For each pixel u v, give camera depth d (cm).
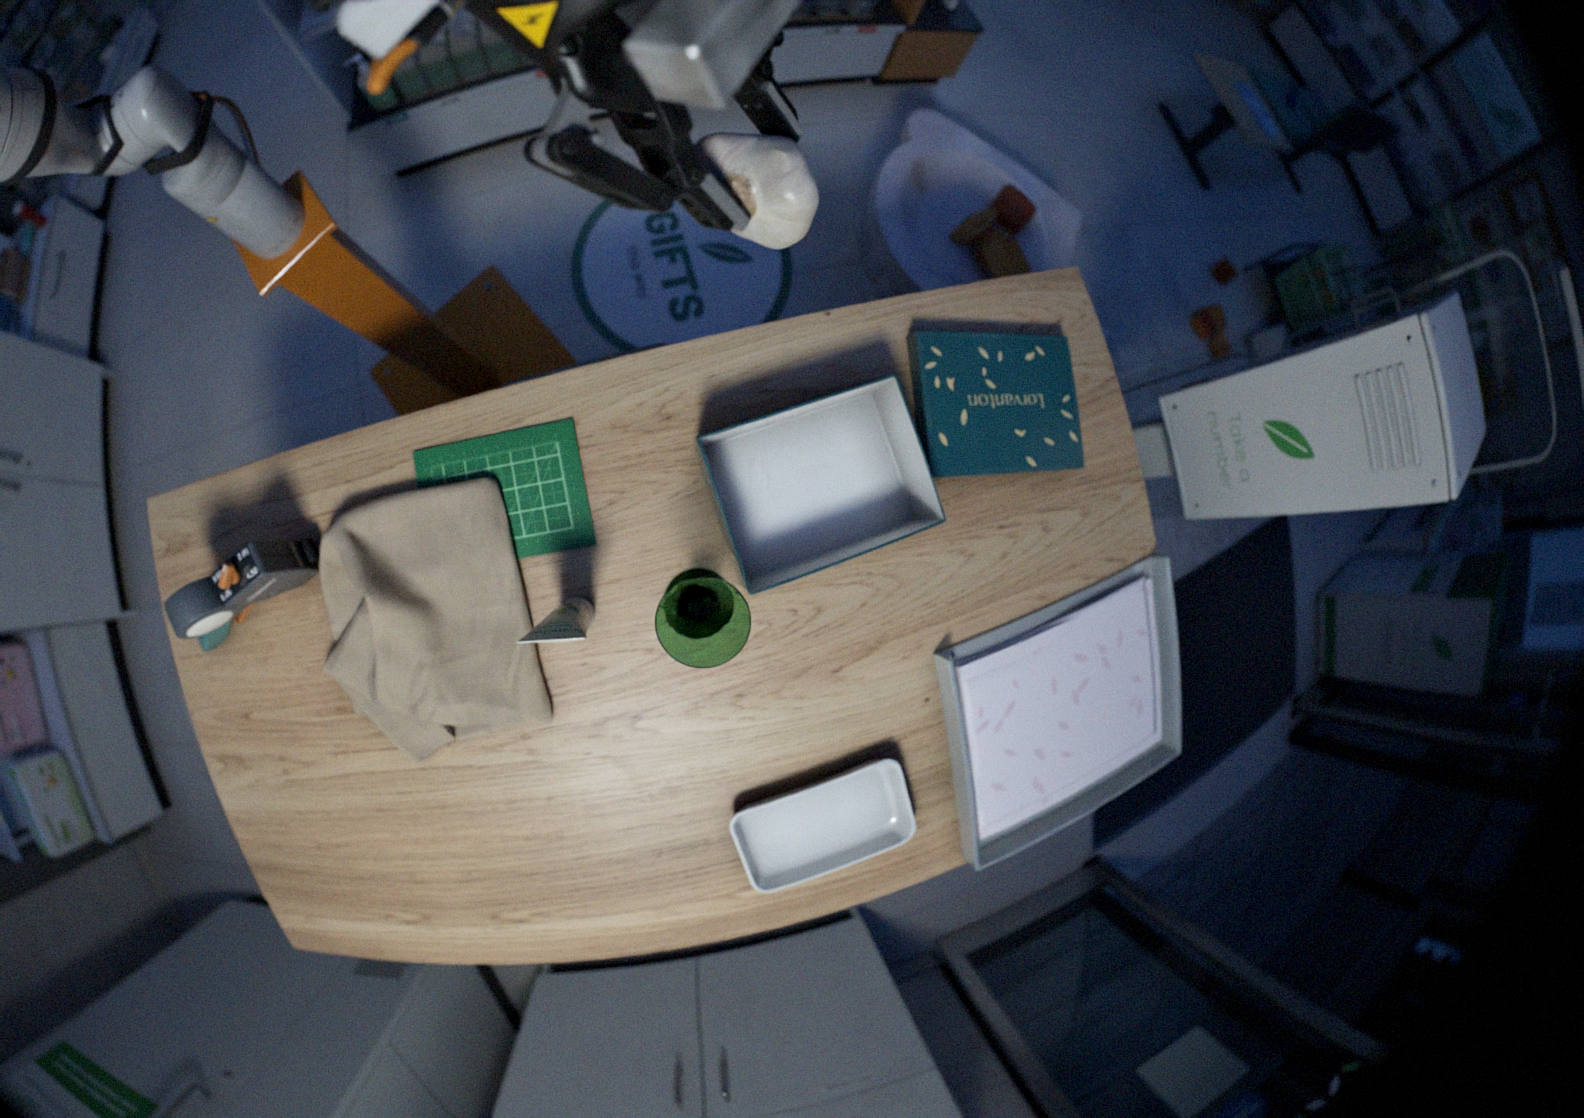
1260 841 125.5
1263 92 126.6
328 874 51.9
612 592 57.2
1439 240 64.2
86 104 28.3
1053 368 57.5
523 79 128.2
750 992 100.9
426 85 122.9
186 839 128.3
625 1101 66.8
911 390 60.0
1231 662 137.9
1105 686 53.8
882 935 128.7
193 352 151.1
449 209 156.4
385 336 95.2
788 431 58.9
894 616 56.9
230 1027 55.7
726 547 57.8
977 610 56.9
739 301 152.7
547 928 51.7
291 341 151.3
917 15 125.7
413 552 56.0
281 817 52.8
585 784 54.5
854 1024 80.4
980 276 118.6
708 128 160.0
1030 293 61.6
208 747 53.7
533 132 157.9
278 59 167.5
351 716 55.0
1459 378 18.0
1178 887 125.6
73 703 103.5
